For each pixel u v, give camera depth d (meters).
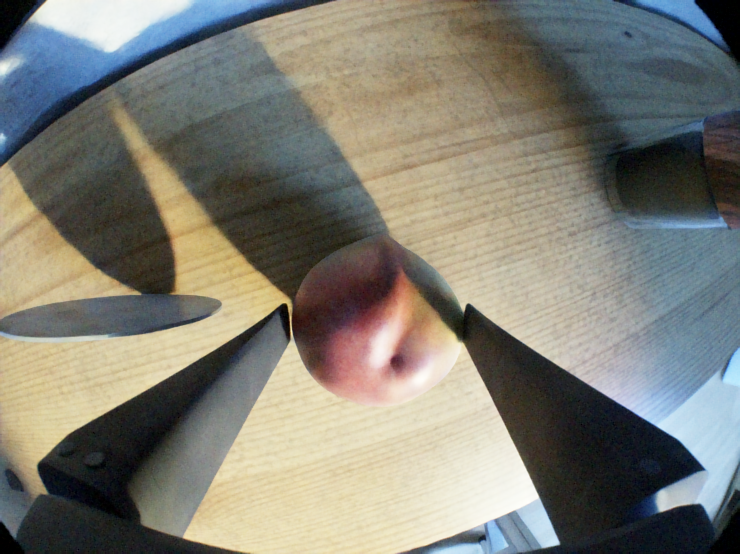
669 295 0.240
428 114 0.208
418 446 0.230
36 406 0.201
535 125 0.215
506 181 0.217
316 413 0.221
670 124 0.226
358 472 0.228
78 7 0.117
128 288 0.202
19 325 0.099
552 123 0.216
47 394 0.201
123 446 0.056
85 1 0.116
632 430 0.058
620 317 0.236
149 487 0.054
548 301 0.228
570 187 0.221
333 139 0.205
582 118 0.217
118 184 0.194
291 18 0.193
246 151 0.201
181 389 0.081
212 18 0.209
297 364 0.217
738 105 0.237
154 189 0.197
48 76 0.162
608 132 0.220
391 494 0.233
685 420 0.906
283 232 0.208
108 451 0.053
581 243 0.226
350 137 0.205
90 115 0.185
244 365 0.112
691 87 0.225
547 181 0.219
